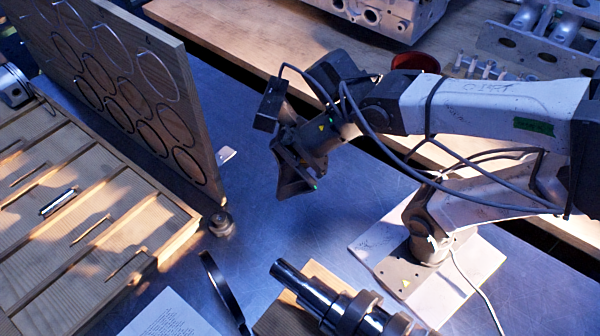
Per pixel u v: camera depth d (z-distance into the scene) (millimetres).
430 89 487
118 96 797
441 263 693
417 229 630
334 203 809
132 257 727
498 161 825
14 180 845
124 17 572
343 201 812
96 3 597
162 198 809
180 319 678
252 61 1040
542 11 1090
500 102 428
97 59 742
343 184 837
